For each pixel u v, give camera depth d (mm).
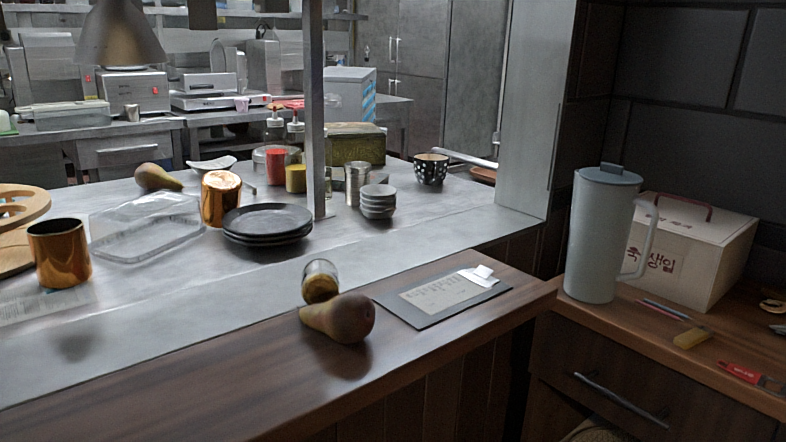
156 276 827
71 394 556
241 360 628
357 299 649
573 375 934
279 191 1270
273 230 959
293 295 782
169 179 1237
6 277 799
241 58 2913
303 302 763
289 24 5868
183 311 728
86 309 724
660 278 908
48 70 2290
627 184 797
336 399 569
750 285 966
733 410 720
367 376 607
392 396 960
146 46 720
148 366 609
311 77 991
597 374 886
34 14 4318
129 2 721
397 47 4629
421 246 973
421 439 1075
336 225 1065
